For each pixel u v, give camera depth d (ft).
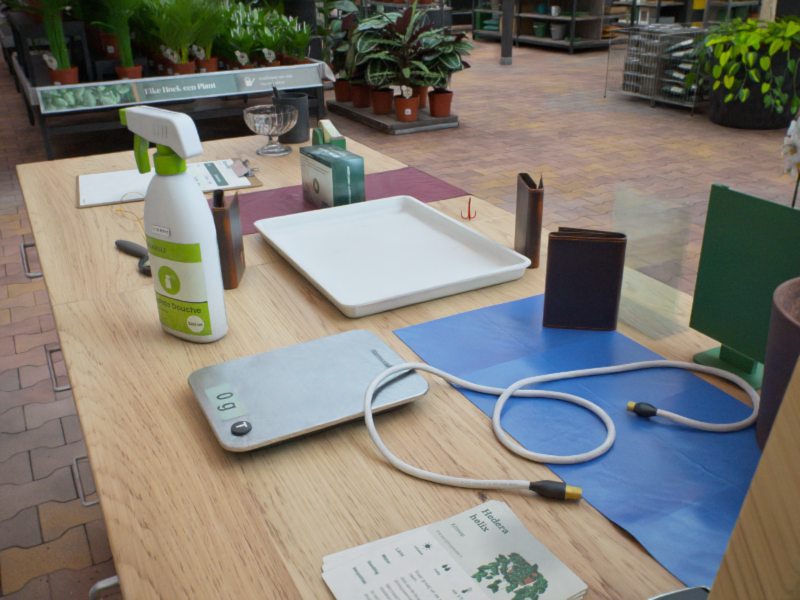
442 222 3.762
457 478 1.980
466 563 1.722
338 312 2.960
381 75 19.744
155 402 2.389
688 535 1.793
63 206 4.298
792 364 1.882
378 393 2.275
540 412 2.289
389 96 20.343
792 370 1.886
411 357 2.620
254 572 1.723
